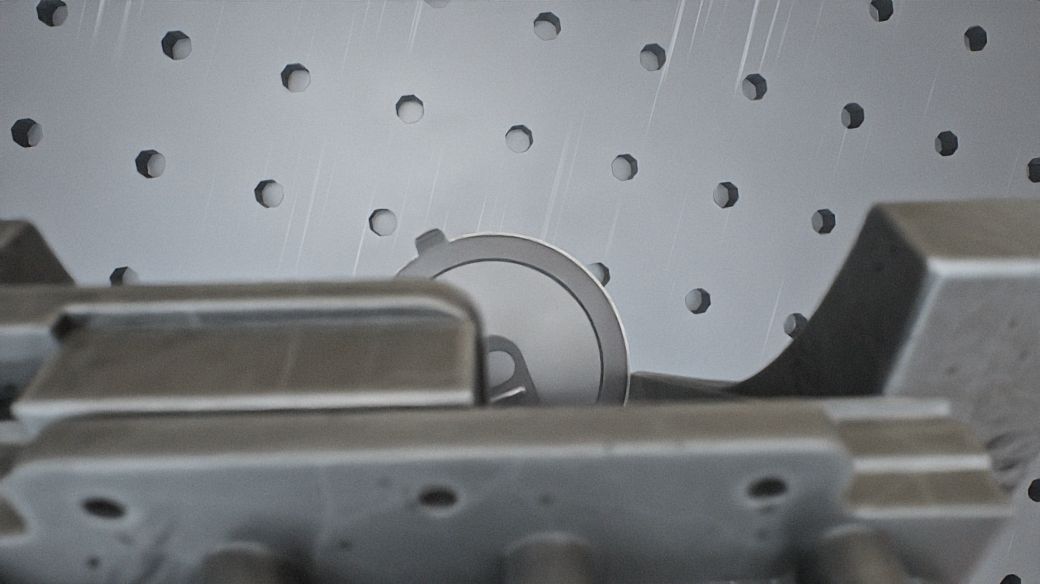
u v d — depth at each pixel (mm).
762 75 333
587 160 327
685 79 329
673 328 338
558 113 324
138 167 308
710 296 338
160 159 317
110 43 300
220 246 312
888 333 62
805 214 340
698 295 350
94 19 299
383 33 312
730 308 340
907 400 52
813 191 340
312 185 314
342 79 312
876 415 52
